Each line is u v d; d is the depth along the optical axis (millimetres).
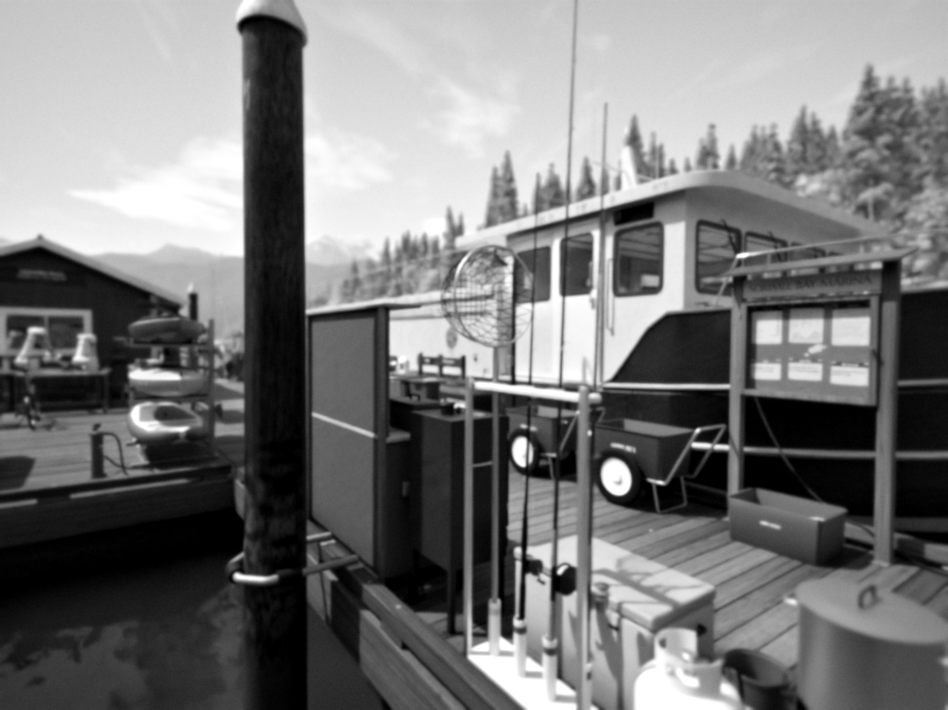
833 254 7262
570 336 6415
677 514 4213
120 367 12016
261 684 2729
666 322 5271
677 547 3536
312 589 3294
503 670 2078
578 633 1667
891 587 3004
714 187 5131
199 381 5512
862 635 1272
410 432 2743
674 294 5306
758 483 5148
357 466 3170
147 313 12307
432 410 2791
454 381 6679
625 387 5618
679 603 1907
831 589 1455
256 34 2648
